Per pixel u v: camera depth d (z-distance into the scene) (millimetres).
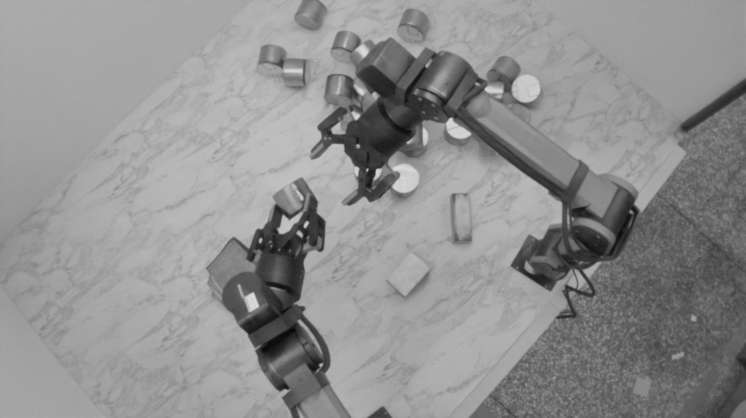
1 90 830
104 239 1103
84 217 1114
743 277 1862
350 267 1082
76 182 1133
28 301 1074
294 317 689
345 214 1107
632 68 1137
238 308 660
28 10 765
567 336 1830
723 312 1835
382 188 773
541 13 1208
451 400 1020
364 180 781
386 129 720
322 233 790
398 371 1035
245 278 685
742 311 1833
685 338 1817
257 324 663
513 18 1206
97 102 1054
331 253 1089
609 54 1161
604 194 654
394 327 1054
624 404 1772
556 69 1175
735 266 1872
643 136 1137
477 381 1028
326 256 1088
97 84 1017
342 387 1029
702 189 1941
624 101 1156
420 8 1214
